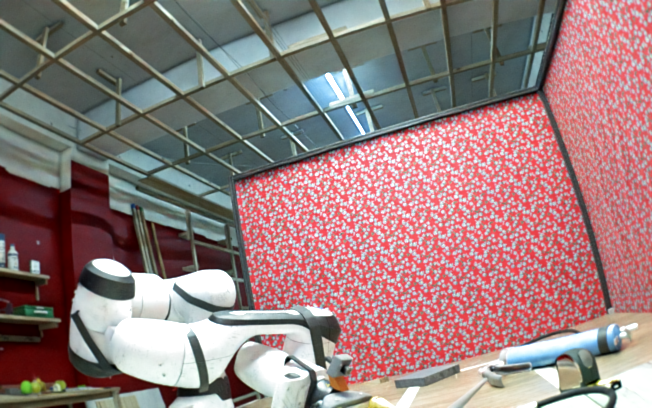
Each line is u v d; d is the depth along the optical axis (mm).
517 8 2794
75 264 3053
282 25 3029
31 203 2905
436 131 1654
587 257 1388
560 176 1481
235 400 4579
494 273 1477
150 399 3324
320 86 4015
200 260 5240
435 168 1623
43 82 2895
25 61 2600
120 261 3815
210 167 5194
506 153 1559
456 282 1508
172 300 971
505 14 2853
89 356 650
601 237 1310
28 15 2217
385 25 2810
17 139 2873
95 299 650
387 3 2833
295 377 664
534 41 3100
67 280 3021
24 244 2736
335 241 1666
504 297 1447
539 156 1520
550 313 1385
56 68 2805
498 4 2609
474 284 1489
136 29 2718
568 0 1017
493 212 1526
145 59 3054
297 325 793
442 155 1627
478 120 1617
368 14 2852
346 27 2703
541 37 3444
